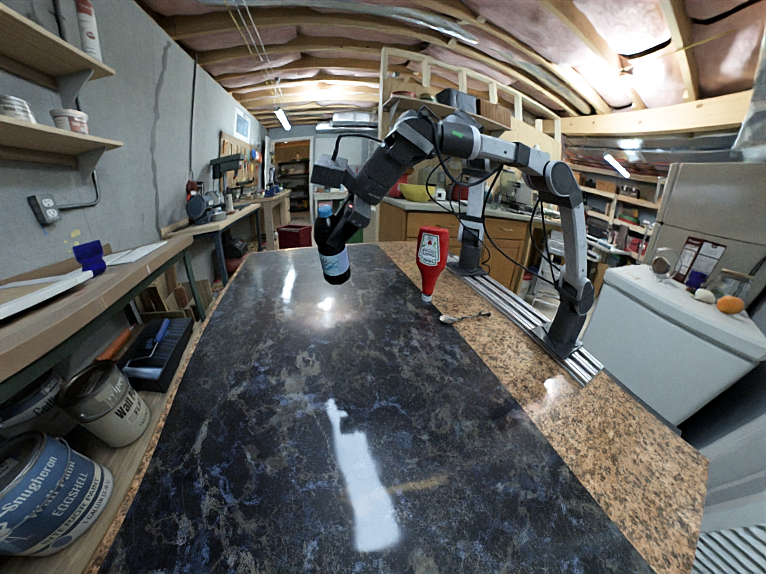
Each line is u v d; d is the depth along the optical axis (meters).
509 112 1.421
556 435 0.243
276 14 0.739
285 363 0.422
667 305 0.369
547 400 0.317
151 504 0.115
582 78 1.008
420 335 0.524
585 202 3.766
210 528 0.119
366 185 0.328
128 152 0.585
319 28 0.969
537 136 1.871
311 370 0.413
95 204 0.452
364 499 0.197
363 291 0.711
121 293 0.310
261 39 0.944
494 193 2.086
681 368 0.307
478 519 0.156
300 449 0.260
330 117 3.745
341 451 0.266
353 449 0.271
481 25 0.763
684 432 0.317
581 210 0.294
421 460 0.253
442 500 0.191
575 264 0.348
